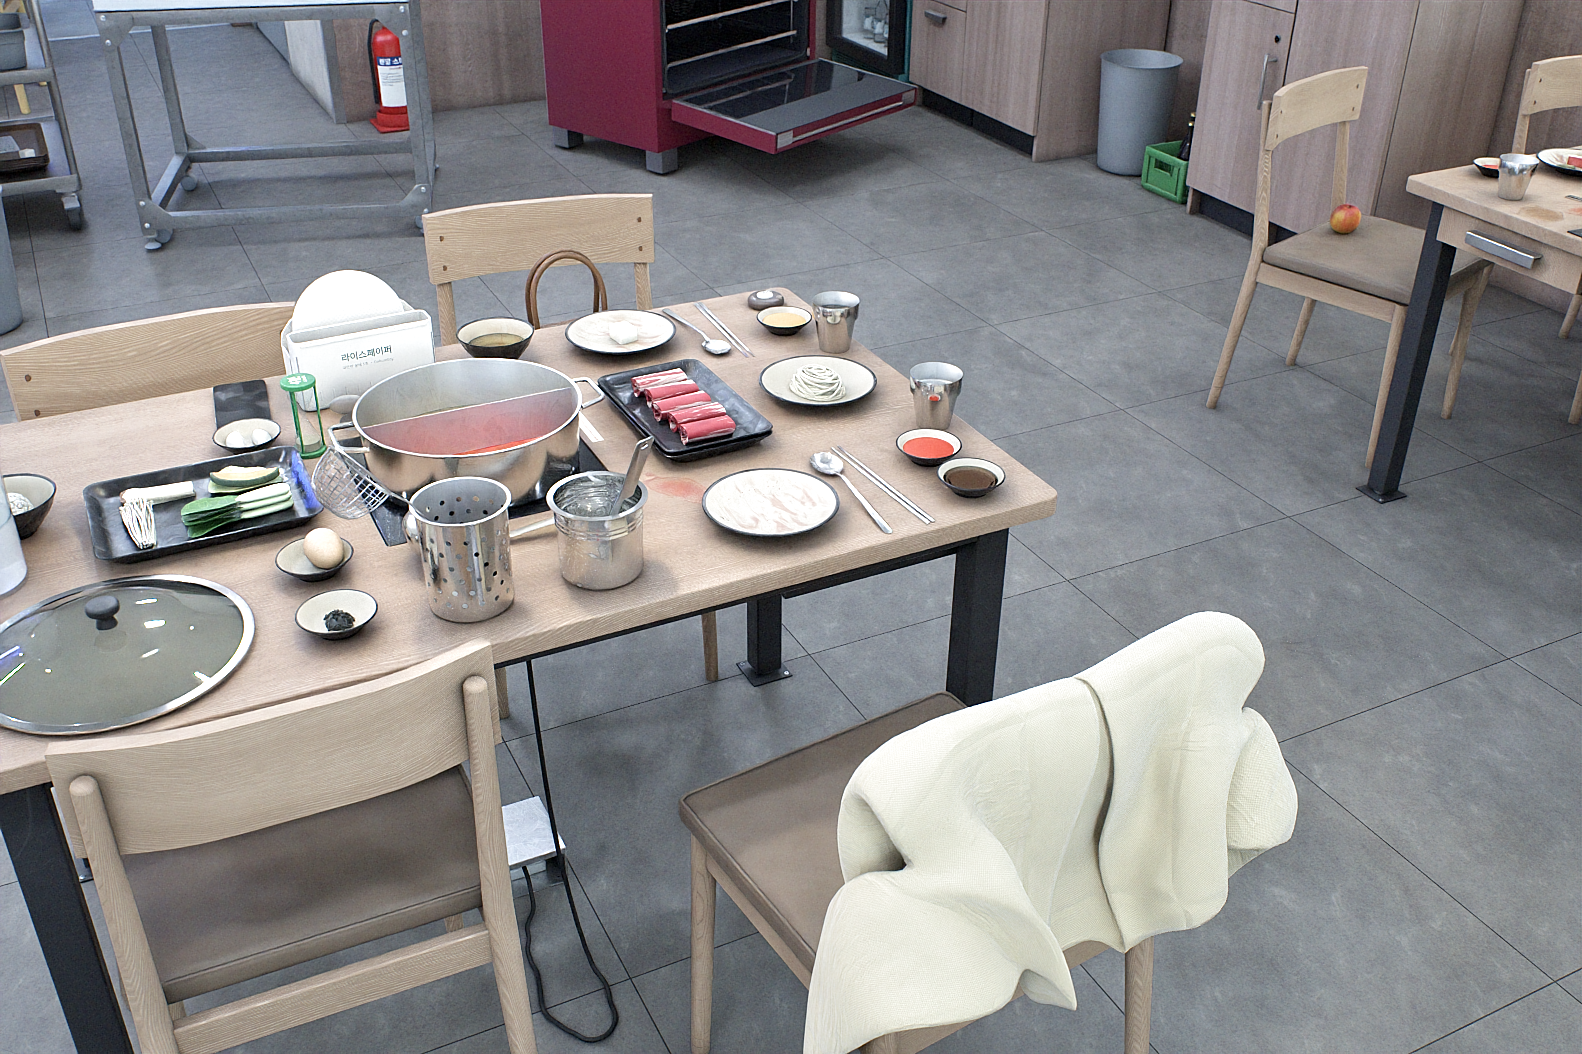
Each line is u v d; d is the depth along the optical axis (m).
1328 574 3.113
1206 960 2.192
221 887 1.672
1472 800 2.503
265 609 1.661
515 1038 1.748
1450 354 4.090
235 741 1.381
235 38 7.231
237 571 1.728
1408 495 3.409
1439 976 2.169
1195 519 3.305
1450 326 4.268
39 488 1.820
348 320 2.133
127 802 1.375
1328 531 3.266
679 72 5.503
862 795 1.334
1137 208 5.142
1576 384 3.937
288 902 1.656
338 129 5.890
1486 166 3.104
